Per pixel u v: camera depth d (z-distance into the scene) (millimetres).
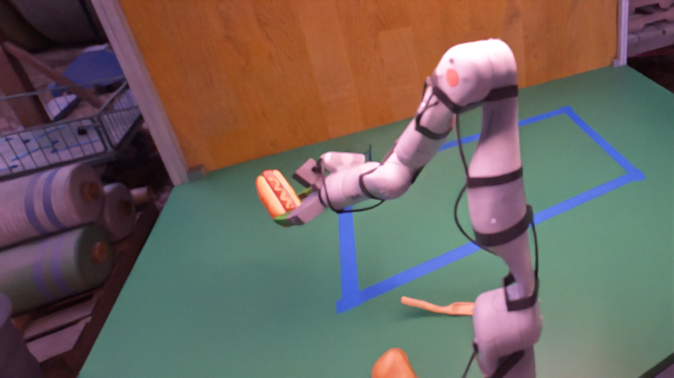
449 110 631
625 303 996
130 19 1237
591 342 913
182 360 884
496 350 632
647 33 2972
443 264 1100
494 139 655
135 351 901
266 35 1424
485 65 608
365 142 1614
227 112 1435
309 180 822
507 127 660
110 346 911
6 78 2511
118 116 2715
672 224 1222
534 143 1600
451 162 1496
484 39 1842
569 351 896
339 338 924
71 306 1908
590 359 881
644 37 2957
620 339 919
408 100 1751
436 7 1691
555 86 2038
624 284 1043
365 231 1205
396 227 1218
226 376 854
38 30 4537
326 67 1551
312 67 1527
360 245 1159
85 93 2657
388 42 1637
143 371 864
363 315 972
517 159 657
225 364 876
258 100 1471
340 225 1226
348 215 1262
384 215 1262
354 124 1668
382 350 900
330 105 1599
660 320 957
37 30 4543
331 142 1616
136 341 921
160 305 999
